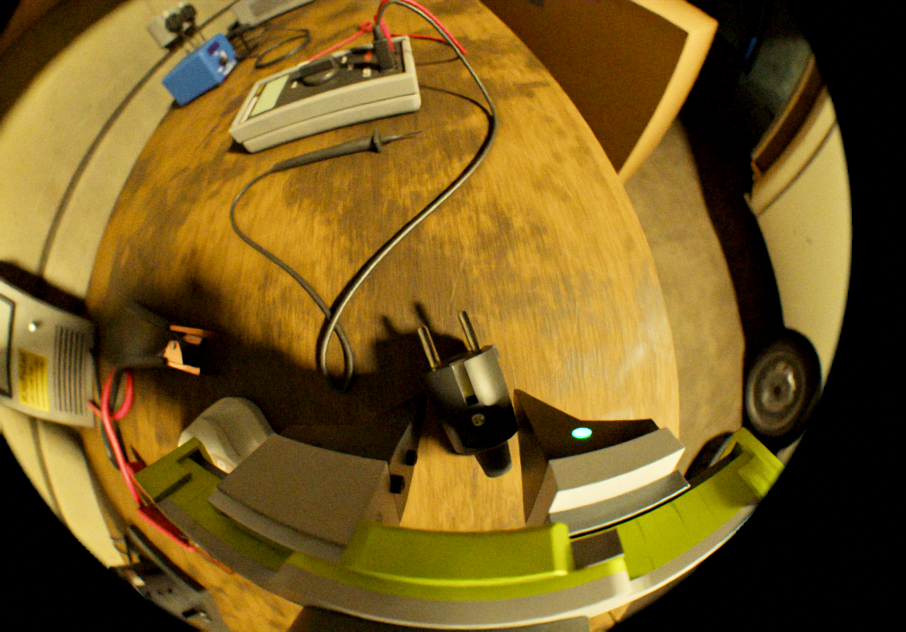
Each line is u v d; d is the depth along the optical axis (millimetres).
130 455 103
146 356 127
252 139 209
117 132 311
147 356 127
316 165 200
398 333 132
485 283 134
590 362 103
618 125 580
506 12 656
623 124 561
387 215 165
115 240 252
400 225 160
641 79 421
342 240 164
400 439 65
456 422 81
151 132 406
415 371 121
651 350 94
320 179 192
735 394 392
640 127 510
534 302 124
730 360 496
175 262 192
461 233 150
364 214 169
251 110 206
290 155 214
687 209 897
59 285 175
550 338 114
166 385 137
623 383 92
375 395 119
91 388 140
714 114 1092
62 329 125
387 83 175
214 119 303
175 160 284
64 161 189
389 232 160
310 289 149
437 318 131
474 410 79
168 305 172
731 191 826
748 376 360
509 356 115
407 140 192
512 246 140
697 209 877
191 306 166
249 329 148
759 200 415
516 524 70
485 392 82
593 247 129
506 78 208
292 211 184
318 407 120
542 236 139
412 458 67
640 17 306
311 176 196
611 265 121
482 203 156
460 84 214
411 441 76
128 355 130
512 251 139
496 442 74
